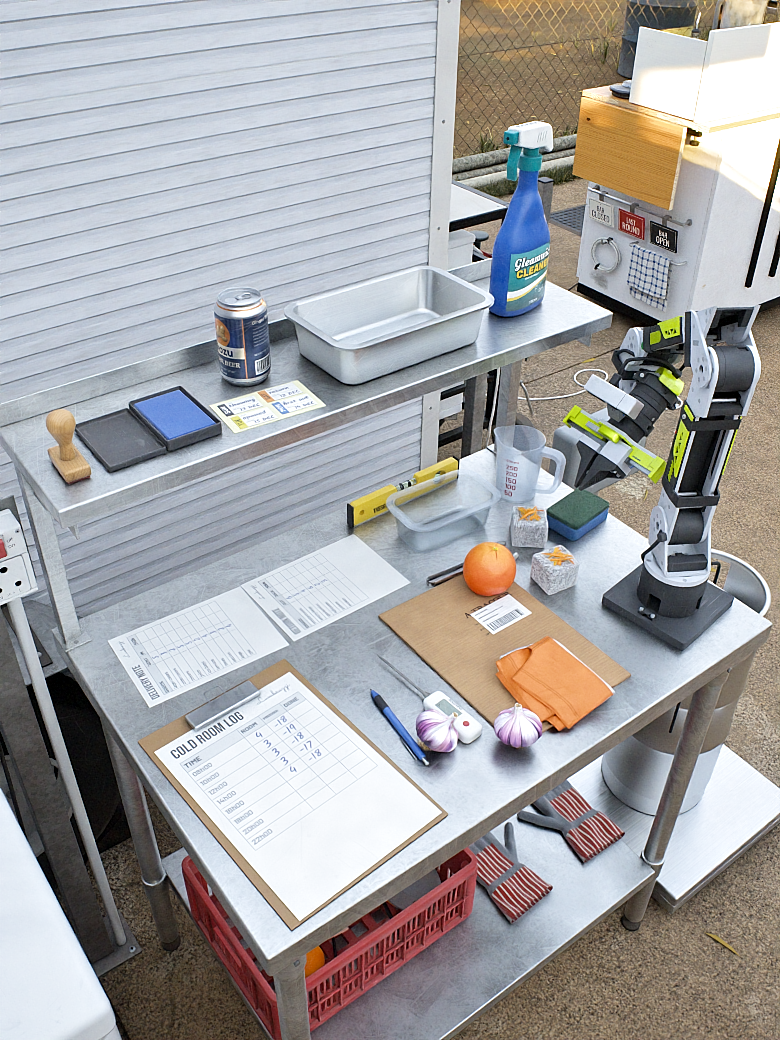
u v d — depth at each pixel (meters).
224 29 1.448
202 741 1.189
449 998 1.540
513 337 1.351
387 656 1.318
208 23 1.426
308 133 1.627
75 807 1.567
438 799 1.131
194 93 1.471
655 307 3.878
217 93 1.494
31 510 1.187
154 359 1.226
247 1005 1.538
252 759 1.169
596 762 2.129
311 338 1.244
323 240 1.761
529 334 1.359
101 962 1.812
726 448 1.245
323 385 1.233
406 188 1.814
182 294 1.639
